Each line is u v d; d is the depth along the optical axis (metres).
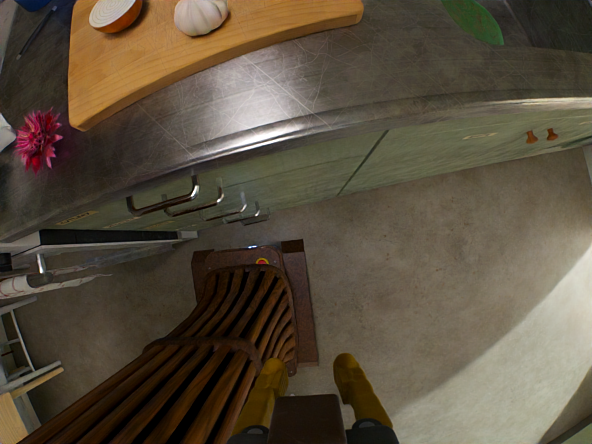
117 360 1.131
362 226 1.125
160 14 0.219
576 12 0.266
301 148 0.341
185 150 0.233
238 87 0.234
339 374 0.189
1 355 1.041
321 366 1.112
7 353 1.092
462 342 1.100
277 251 0.940
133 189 0.249
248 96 0.234
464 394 1.091
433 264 1.114
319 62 0.234
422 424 1.092
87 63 0.220
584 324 1.080
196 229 0.982
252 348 0.468
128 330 1.134
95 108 0.217
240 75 0.235
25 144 0.214
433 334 1.105
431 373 1.100
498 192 1.115
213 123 0.234
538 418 1.069
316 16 0.215
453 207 1.119
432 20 0.233
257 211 0.674
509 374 1.087
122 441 0.182
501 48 0.231
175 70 0.218
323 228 1.128
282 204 0.871
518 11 0.388
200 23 0.193
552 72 0.229
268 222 1.133
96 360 1.133
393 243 1.120
